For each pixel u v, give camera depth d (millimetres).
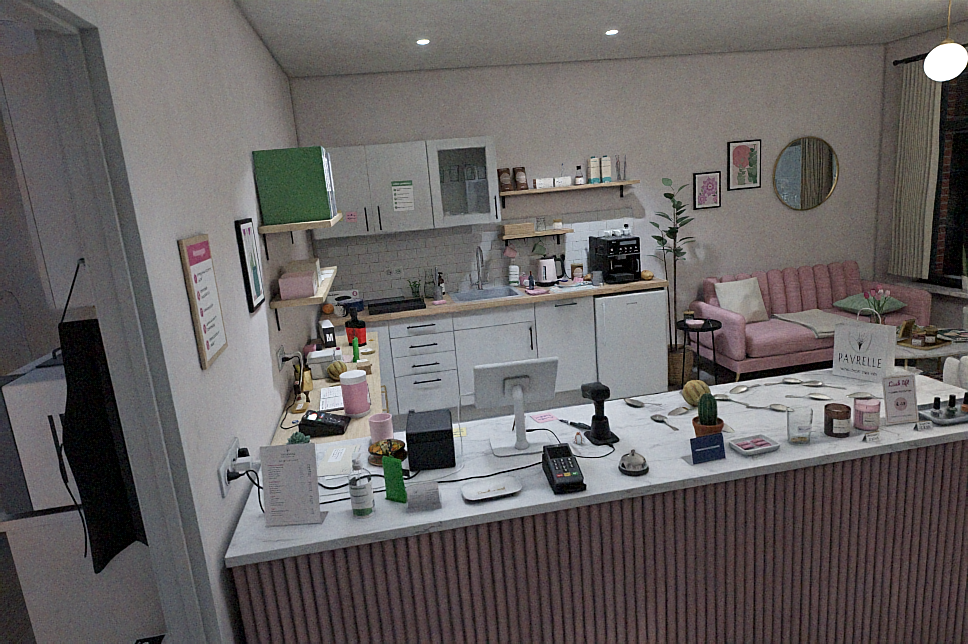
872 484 1829
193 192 1687
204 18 2065
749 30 4185
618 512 1693
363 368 3032
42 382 1726
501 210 4874
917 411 1894
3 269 4340
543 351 4550
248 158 2543
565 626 1739
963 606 1986
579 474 1677
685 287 5281
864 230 5475
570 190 4939
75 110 1186
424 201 4429
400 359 4372
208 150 1905
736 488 1752
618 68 4815
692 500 1727
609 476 1732
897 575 1911
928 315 4803
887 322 4762
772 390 2266
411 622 1647
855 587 1902
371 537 1555
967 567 1957
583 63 4761
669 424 2035
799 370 5086
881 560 1888
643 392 4715
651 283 4550
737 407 2138
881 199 5398
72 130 1192
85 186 1215
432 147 4366
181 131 1644
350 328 3621
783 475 1765
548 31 3709
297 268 2905
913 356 3863
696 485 1693
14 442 1744
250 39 2961
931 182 4657
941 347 3965
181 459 1353
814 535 1829
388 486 1696
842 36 4698
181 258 1505
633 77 4850
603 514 1687
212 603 1430
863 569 1883
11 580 3072
